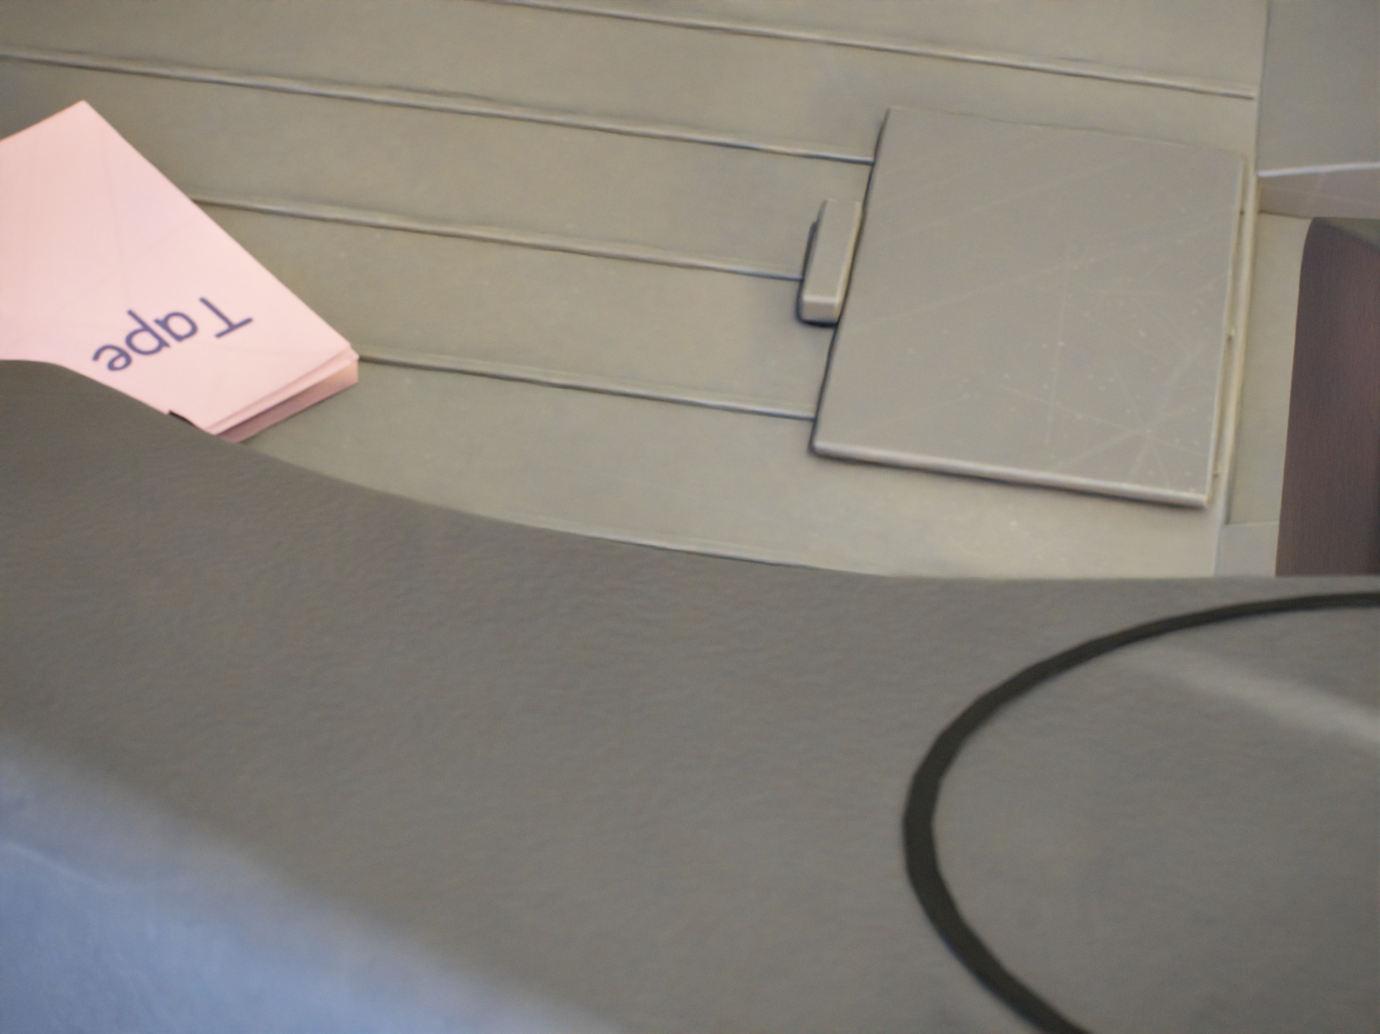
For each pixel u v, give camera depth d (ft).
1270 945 0.304
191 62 1.873
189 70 1.861
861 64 1.884
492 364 1.698
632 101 1.856
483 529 0.390
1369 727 0.346
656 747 0.339
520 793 0.329
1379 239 0.578
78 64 1.866
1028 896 0.312
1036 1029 0.290
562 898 0.310
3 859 0.330
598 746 0.339
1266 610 0.371
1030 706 0.349
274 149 1.820
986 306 1.723
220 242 1.736
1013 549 1.621
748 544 1.619
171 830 0.321
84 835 0.325
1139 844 0.322
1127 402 1.676
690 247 1.771
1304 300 0.639
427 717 0.344
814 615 0.369
